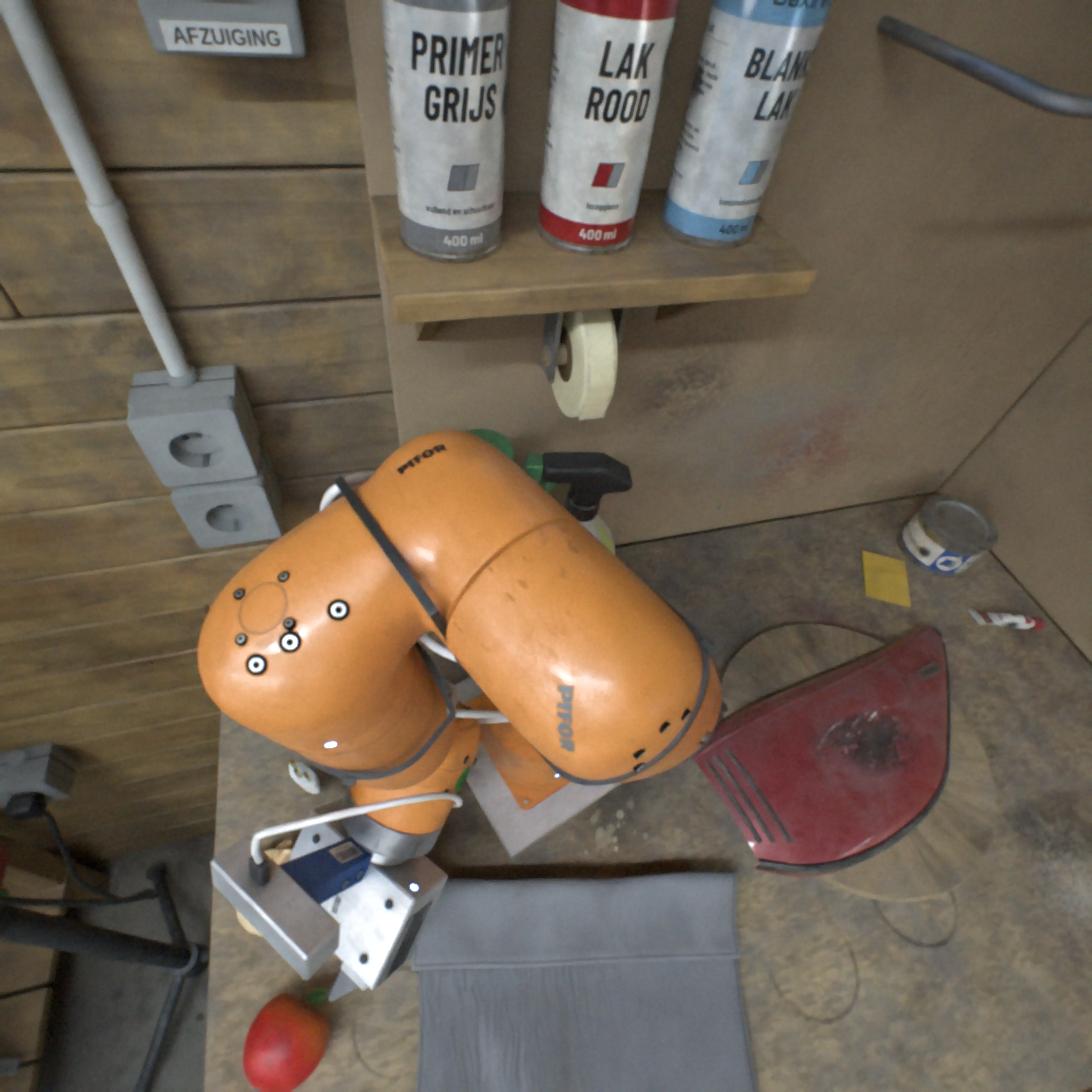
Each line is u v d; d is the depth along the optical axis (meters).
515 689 0.222
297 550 0.243
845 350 0.661
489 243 0.371
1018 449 0.838
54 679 0.760
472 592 0.232
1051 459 0.799
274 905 0.359
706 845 0.614
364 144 0.392
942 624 0.810
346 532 0.243
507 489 0.252
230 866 0.374
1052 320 0.714
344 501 0.257
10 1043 0.968
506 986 0.523
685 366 0.617
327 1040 0.473
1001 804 0.666
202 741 0.993
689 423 0.686
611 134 0.335
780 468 0.804
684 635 0.233
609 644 0.213
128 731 0.907
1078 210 0.594
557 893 0.542
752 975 0.549
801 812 0.578
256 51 0.317
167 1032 1.068
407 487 0.252
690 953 0.544
